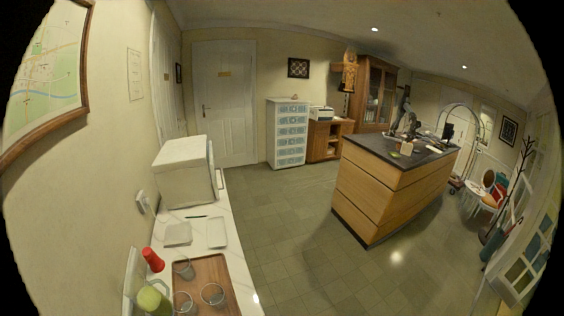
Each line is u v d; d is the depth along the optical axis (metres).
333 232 1.760
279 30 2.191
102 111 0.376
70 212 0.192
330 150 3.223
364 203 1.490
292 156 2.897
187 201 0.881
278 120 2.512
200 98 2.278
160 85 1.081
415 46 1.826
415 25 1.131
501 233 0.769
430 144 1.650
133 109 0.651
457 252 1.209
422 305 0.850
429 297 0.891
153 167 0.723
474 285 0.728
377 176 1.308
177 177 0.800
